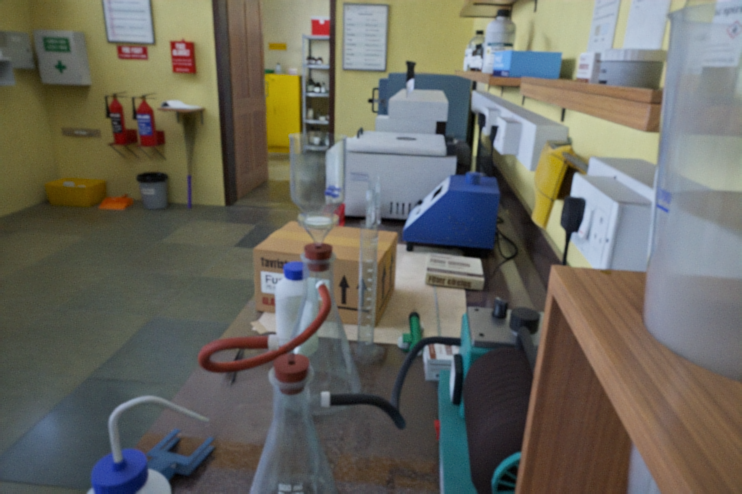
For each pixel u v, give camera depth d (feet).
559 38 4.468
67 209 15.828
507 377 1.880
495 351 2.070
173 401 2.556
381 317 3.477
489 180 4.885
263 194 18.490
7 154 15.002
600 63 2.179
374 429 2.411
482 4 7.269
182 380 7.659
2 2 14.500
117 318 9.394
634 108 1.117
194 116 15.965
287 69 27.123
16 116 15.236
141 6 15.035
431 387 2.743
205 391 2.641
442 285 4.026
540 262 4.309
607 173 2.345
